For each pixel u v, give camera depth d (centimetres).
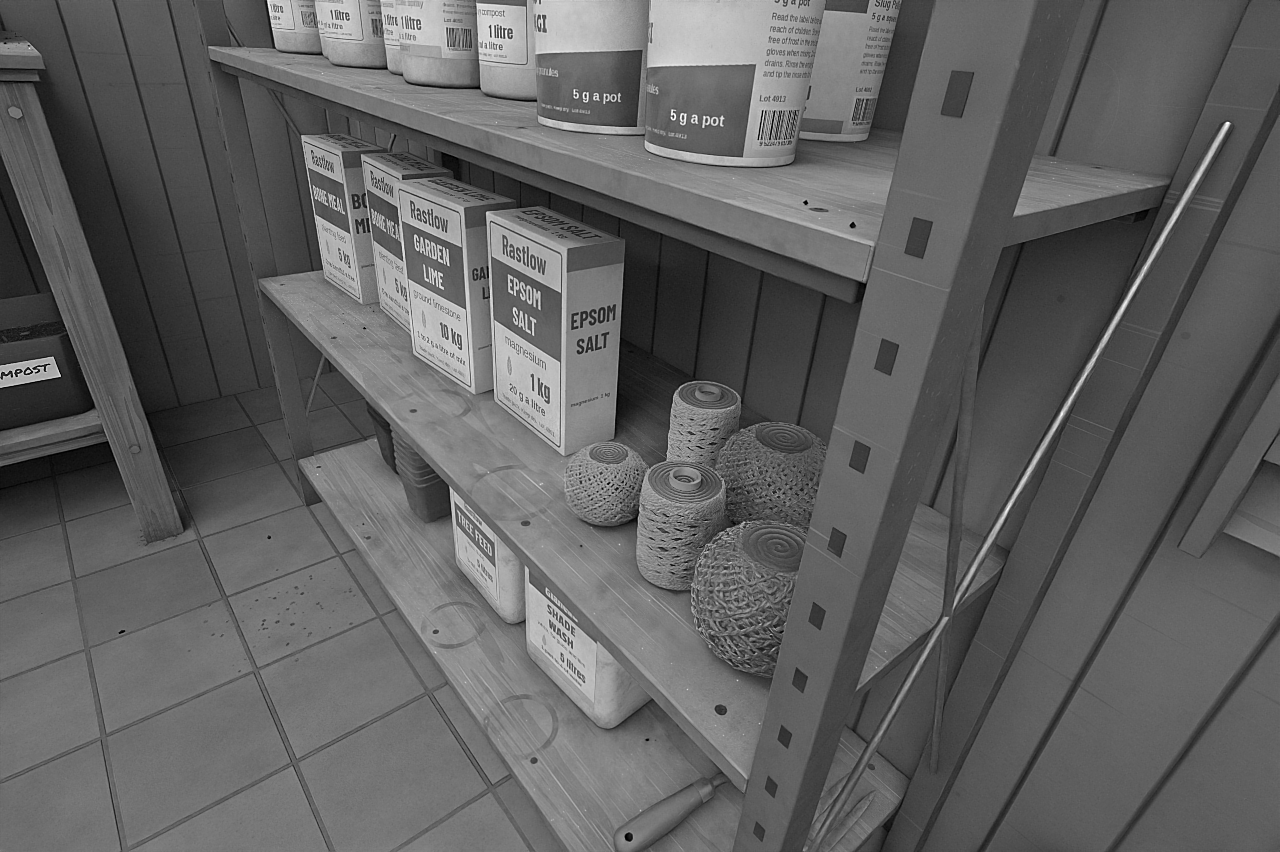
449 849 89.1
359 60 86.2
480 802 94.7
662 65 40.9
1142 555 61.0
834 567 34.7
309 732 102.1
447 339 90.8
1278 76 43.5
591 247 69.0
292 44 100.7
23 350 117.9
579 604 59.3
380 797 94.4
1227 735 59.7
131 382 120.7
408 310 103.2
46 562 128.2
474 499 71.1
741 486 64.3
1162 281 51.0
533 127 51.1
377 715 105.3
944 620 53.9
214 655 112.8
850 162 46.8
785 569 49.9
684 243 94.4
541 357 76.5
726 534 54.6
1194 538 50.6
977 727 76.6
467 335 86.8
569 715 93.7
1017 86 23.0
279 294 116.4
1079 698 68.9
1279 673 55.5
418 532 124.2
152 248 161.3
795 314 83.1
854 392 30.9
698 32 38.5
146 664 110.4
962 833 85.4
